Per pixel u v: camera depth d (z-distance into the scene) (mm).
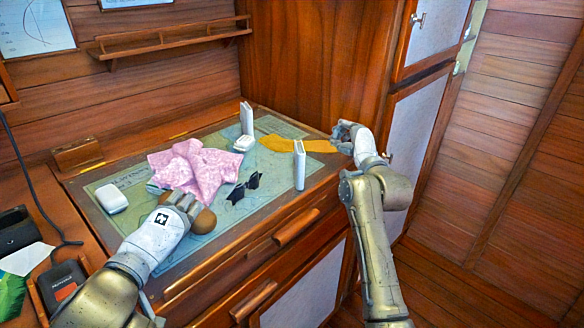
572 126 1202
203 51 1112
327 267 1049
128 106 997
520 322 1386
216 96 1228
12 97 600
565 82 1153
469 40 1252
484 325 1374
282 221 702
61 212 715
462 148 1516
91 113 927
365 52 830
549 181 1312
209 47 1123
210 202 722
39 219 696
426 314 1412
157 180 733
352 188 582
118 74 938
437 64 1097
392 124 972
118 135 1010
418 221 1754
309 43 951
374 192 588
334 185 820
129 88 977
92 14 834
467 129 1473
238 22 1145
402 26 787
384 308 497
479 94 1387
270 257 777
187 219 531
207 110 1186
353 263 1294
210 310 656
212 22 984
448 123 1524
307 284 979
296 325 1051
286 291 875
